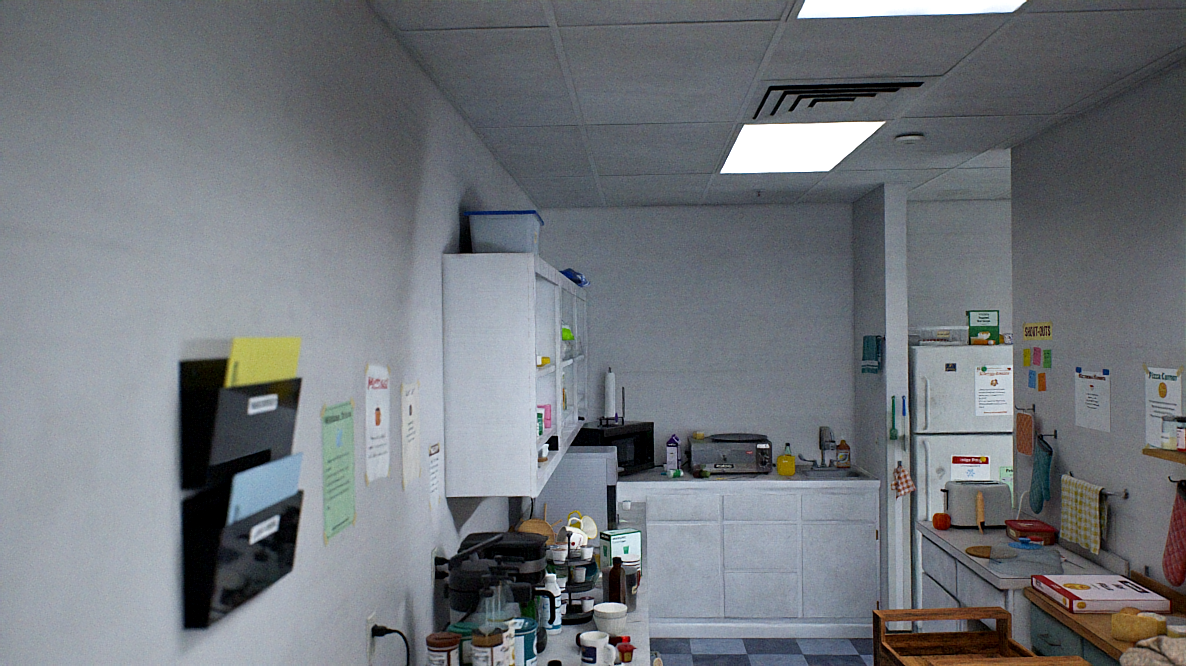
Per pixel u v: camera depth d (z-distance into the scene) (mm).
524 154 4380
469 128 3749
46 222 1068
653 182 5244
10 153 1009
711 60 2905
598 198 5841
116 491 1203
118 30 1221
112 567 1192
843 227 6150
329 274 2038
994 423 5352
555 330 4157
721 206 6187
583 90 3243
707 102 3432
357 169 2251
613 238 6222
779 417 6179
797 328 6169
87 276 1146
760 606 5565
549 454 3921
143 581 1266
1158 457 2866
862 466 5967
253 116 1646
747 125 3805
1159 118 3125
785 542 5555
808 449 6171
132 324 1246
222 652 1499
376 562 2369
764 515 5560
